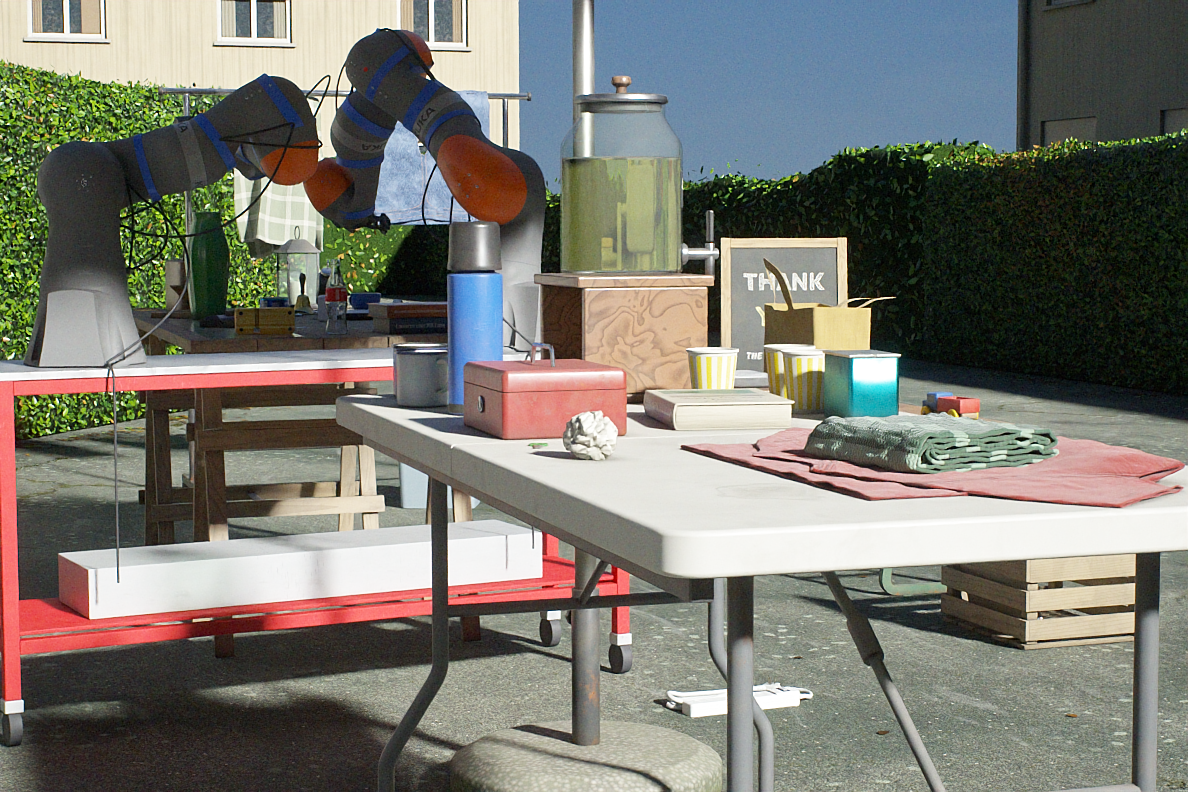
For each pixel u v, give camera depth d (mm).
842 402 2760
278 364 4229
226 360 4310
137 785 3752
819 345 6211
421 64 4690
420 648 4955
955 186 14507
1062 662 4773
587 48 3588
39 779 3795
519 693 4477
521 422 2547
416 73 4769
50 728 4179
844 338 6242
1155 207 12151
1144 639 2106
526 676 4645
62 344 4090
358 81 4697
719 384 2922
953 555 1864
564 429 2564
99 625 4106
